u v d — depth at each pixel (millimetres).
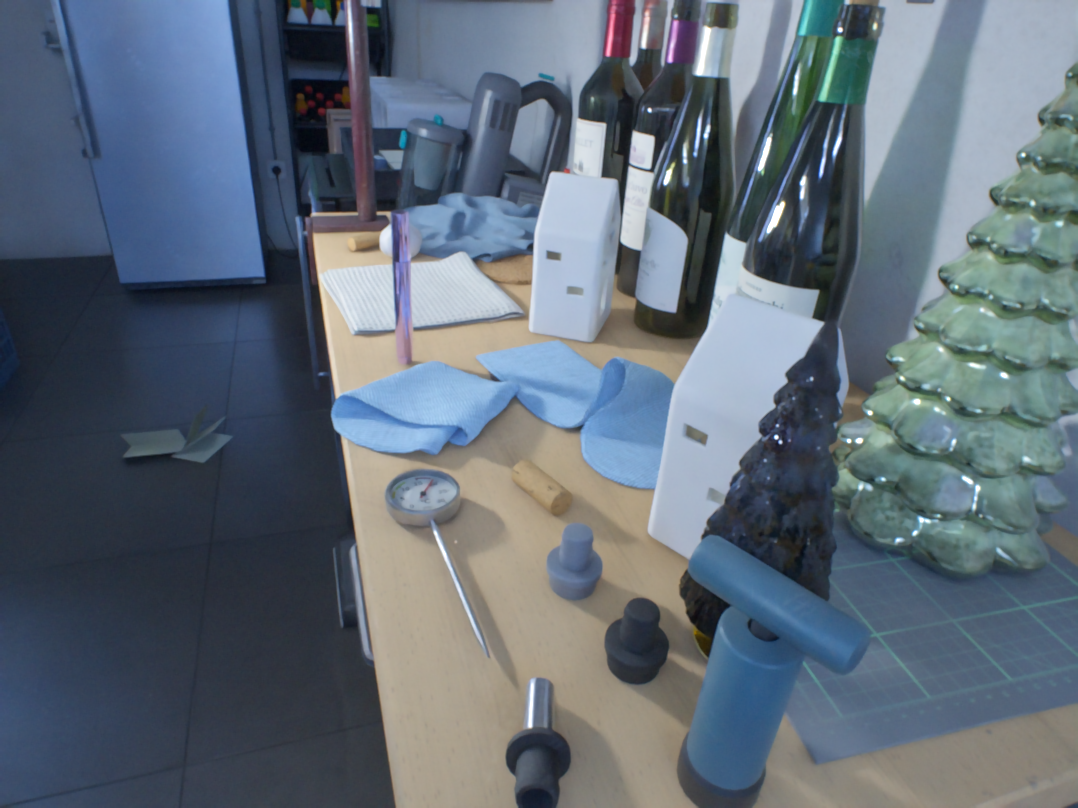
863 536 421
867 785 296
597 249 633
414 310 710
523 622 365
